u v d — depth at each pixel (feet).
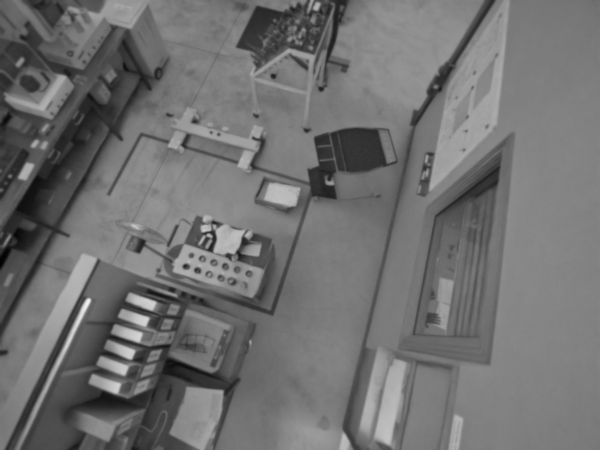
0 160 8.848
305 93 11.157
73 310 4.553
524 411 3.308
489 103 6.416
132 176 12.425
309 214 12.217
